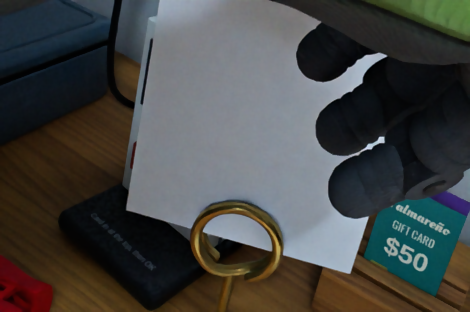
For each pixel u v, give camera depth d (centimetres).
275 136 23.8
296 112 23.3
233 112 23.6
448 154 11.9
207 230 25.5
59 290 35.9
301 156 23.9
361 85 14.9
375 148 13.3
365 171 12.9
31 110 47.0
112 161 47.6
